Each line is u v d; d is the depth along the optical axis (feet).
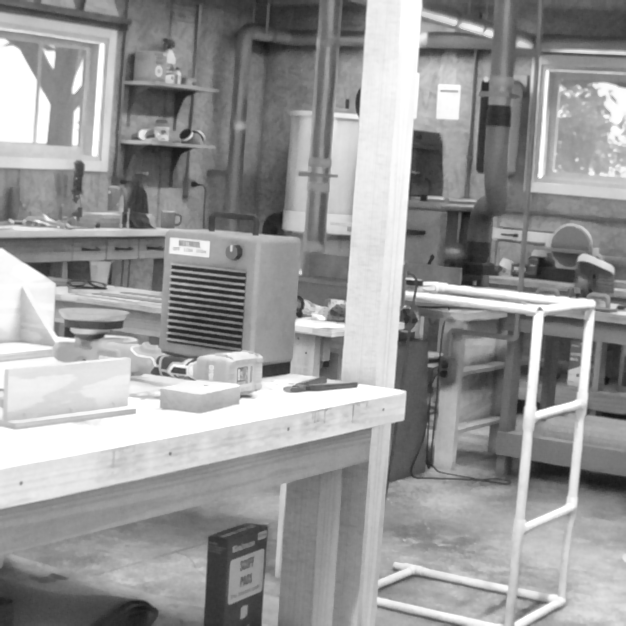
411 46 10.331
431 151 28.911
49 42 25.464
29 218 23.882
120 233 24.620
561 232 26.009
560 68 27.327
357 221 10.458
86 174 26.381
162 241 25.849
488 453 22.437
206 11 28.808
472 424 21.486
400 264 10.578
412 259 21.045
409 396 20.056
